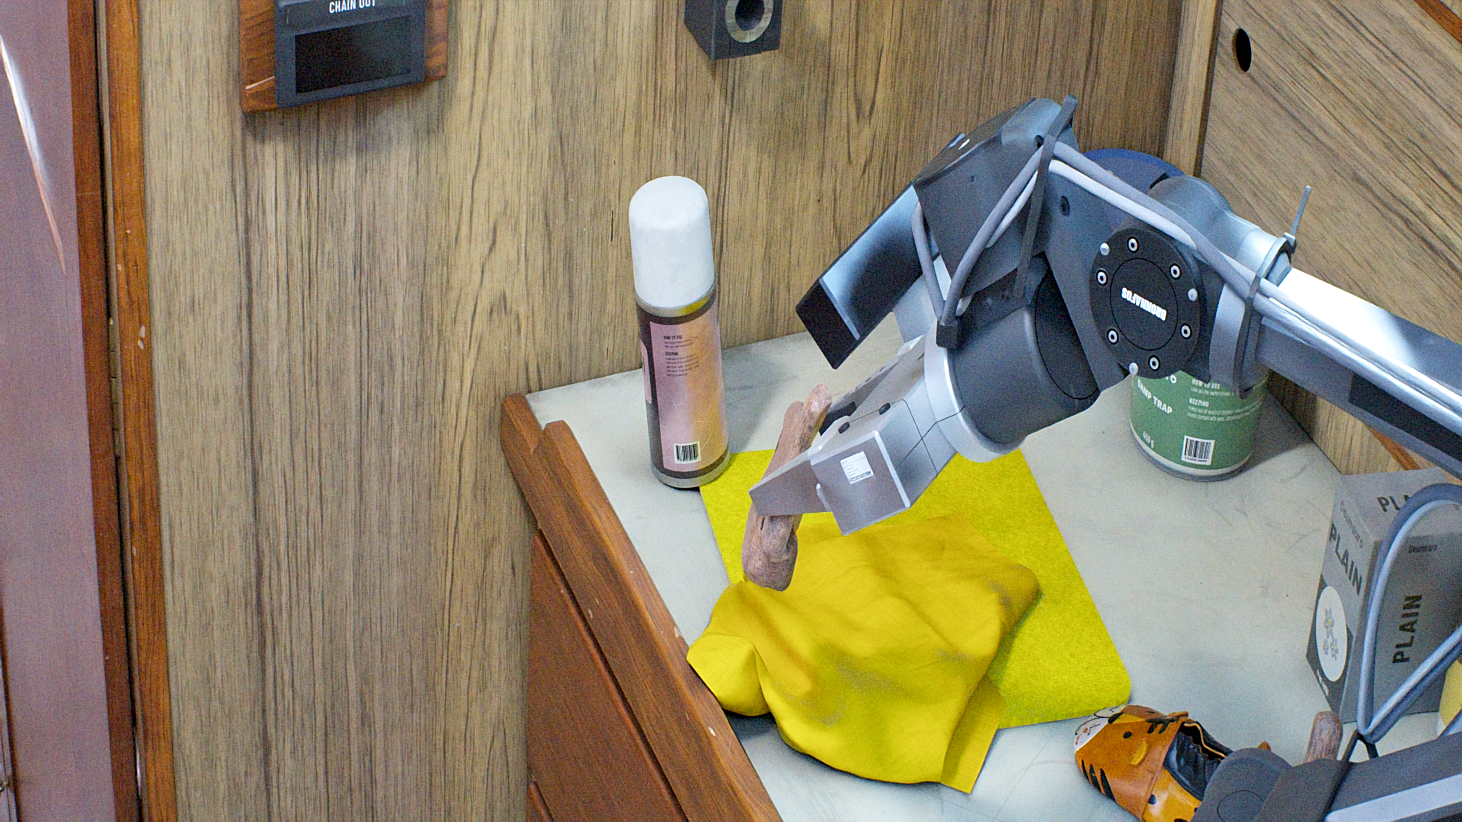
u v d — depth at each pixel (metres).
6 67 1.776
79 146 1.480
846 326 1.144
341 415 1.613
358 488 1.641
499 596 1.727
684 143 1.648
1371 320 1.057
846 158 1.711
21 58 1.705
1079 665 1.499
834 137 1.700
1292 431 1.709
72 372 1.599
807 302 1.154
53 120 1.578
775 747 1.431
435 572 1.695
